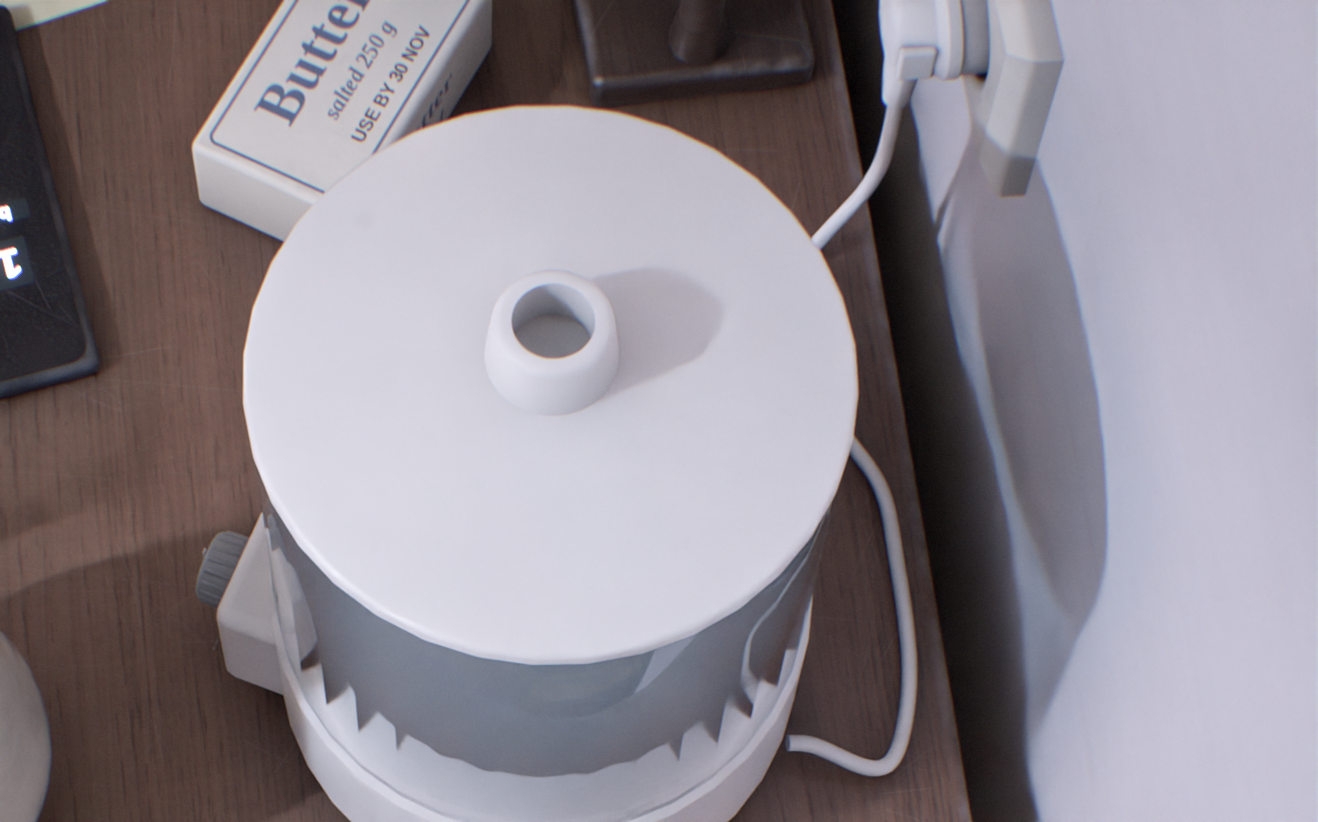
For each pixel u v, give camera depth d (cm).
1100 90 94.0
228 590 107.5
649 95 119.3
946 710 113.1
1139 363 93.4
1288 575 80.8
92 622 113.9
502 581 90.4
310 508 91.2
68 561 114.6
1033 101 100.1
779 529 91.0
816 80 120.5
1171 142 86.9
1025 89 99.6
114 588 114.3
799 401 92.1
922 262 125.0
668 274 92.9
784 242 93.7
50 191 118.0
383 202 94.0
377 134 115.0
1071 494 104.1
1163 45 86.4
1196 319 86.6
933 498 128.3
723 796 106.8
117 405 116.4
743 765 105.6
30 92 119.5
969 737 126.1
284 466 91.6
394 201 94.0
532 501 90.8
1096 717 104.0
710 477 91.2
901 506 115.3
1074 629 105.8
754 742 105.2
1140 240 91.6
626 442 91.2
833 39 121.2
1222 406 85.1
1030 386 108.3
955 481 123.4
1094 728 104.4
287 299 93.1
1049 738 111.4
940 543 127.8
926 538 130.8
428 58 115.9
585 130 94.8
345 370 92.2
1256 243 80.1
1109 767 102.8
